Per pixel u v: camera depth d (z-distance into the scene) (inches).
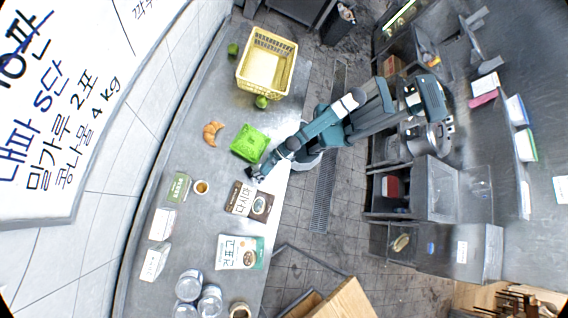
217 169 35.55
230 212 33.80
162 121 28.89
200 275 29.04
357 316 33.30
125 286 24.52
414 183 63.51
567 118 36.02
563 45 38.68
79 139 11.86
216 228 33.11
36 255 8.87
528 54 47.53
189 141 34.76
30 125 7.19
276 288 64.91
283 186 39.63
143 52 16.72
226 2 37.78
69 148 10.96
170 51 23.05
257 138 35.68
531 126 45.23
